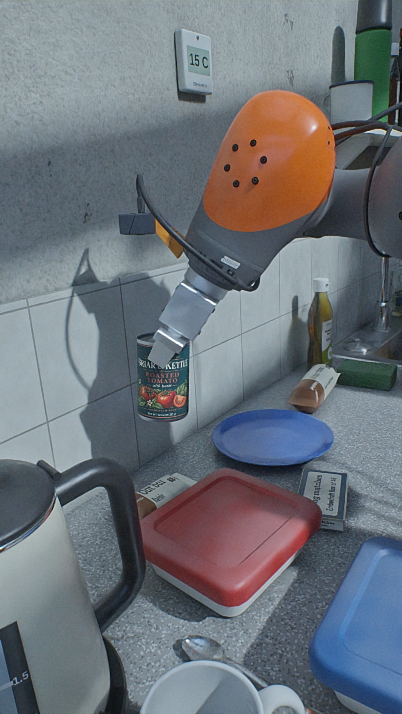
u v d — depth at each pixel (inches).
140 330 30.19
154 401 24.91
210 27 31.58
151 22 27.77
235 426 35.59
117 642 19.63
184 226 32.45
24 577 12.87
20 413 24.50
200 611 20.83
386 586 18.42
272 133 19.92
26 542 12.92
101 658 15.93
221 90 33.33
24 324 23.95
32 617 13.11
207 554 20.55
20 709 13.12
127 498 17.28
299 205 21.12
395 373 42.23
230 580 18.94
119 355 29.13
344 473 28.53
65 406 26.60
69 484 15.70
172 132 30.32
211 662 14.28
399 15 55.13
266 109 20.16
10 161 22.56
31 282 24.31
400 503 26.92
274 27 36.99
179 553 20.50
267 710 13.43
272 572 20.24
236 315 38.07
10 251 23.21
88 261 26.81
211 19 31.54
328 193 21.98
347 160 42.49
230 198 21.11
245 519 22.56
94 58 25.22
